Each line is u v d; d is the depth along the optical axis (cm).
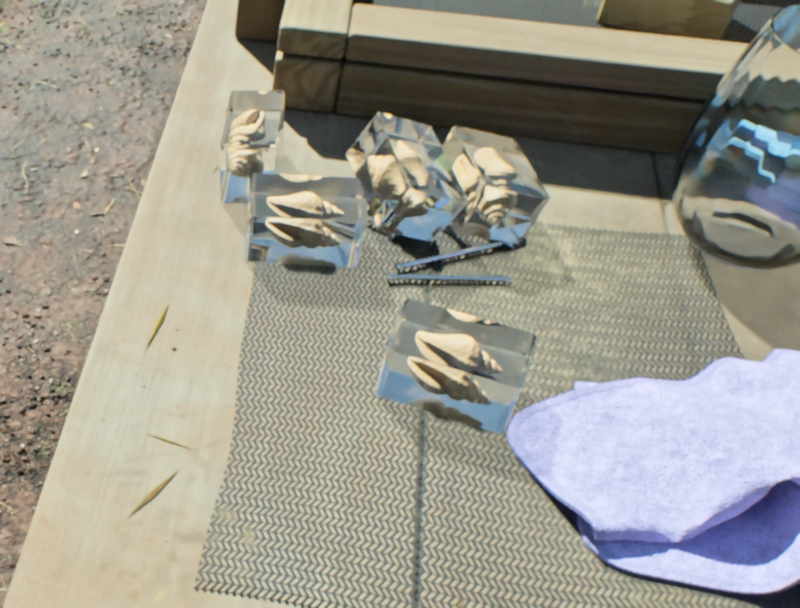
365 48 64.1
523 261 57.8
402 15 65.2
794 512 43.6
